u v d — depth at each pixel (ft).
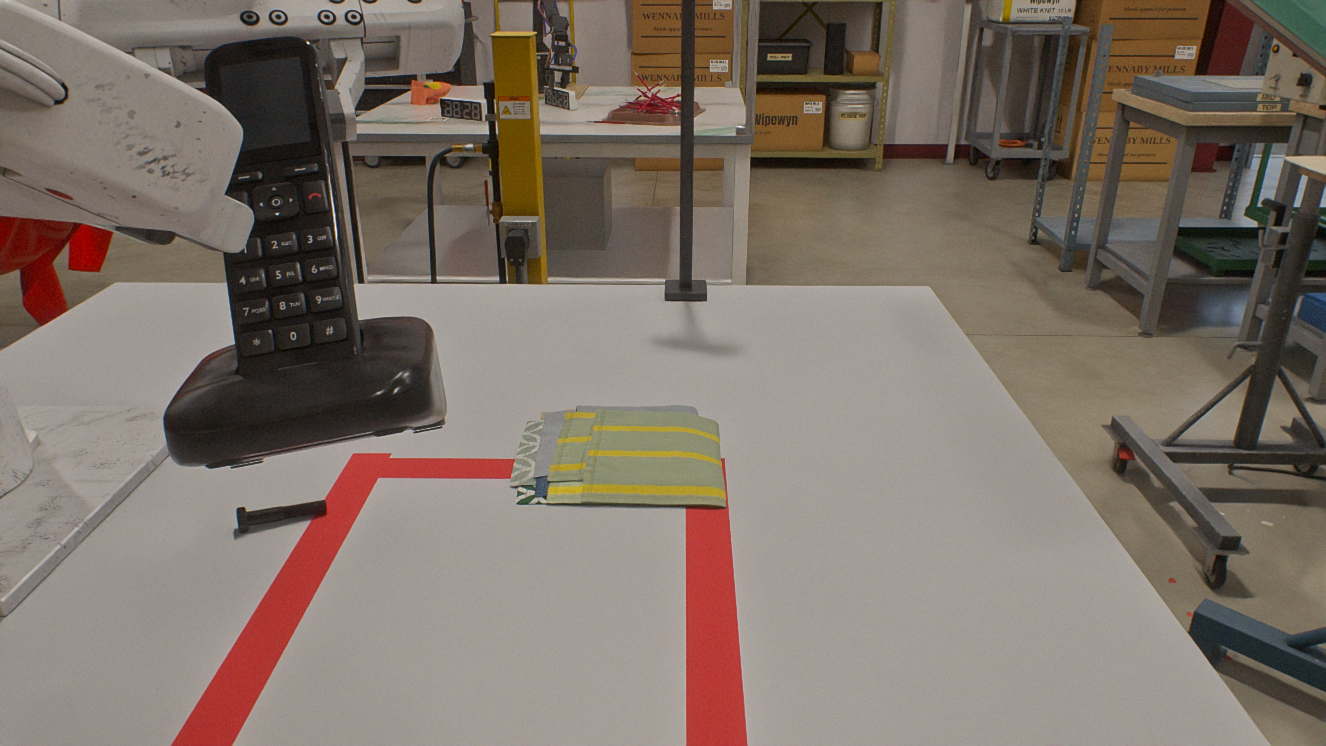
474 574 2.463
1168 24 17.822
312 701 2.047
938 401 3.409
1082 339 11.292
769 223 16.056
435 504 2.773
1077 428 9.192
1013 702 2.046
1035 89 20.526
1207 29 19.416
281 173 1.281
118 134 0.785
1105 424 8.509
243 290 1.221
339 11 1.460
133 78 0.790
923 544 2.589
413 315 4.203
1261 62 13.886
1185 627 6.495
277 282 1.228
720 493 2.790
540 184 8.843
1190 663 2.159
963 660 2.167
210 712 2.016
